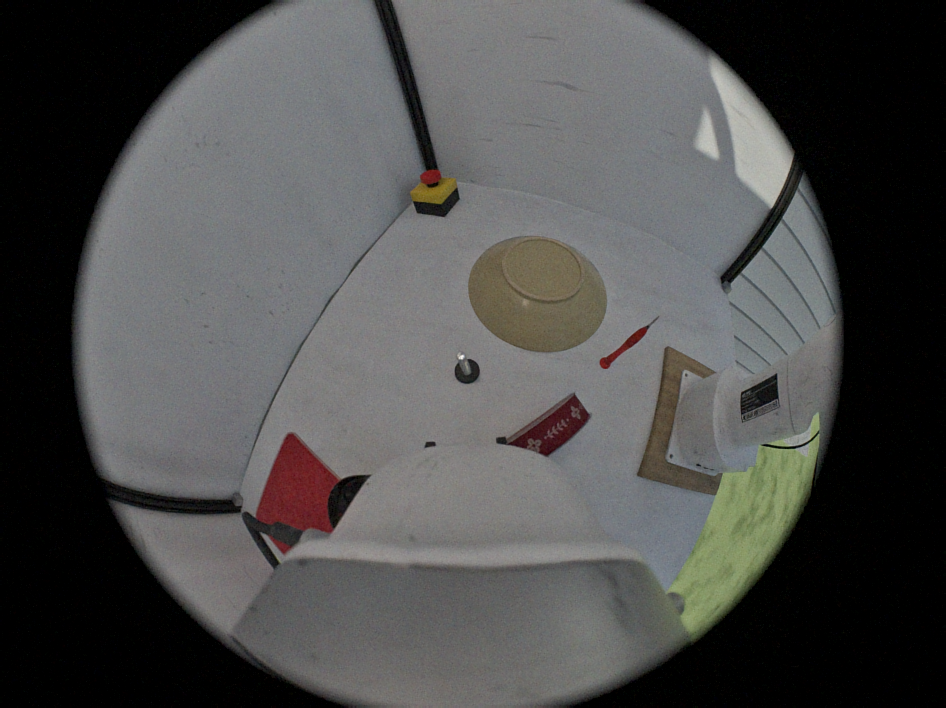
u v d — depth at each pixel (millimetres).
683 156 169
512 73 198
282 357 321
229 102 67
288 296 296
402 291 358
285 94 123
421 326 327
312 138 205
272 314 280
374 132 287
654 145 190
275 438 288
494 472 51
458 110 298
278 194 211
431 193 377
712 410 140
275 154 176
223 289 195
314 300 350
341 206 318
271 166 180
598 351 273
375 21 100
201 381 186
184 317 148
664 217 289
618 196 315
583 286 273
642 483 194
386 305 352
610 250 335
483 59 184
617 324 283
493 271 307
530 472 52
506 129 308
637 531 166
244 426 268
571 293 264
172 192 74
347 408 294
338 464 263
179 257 120
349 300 370
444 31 137
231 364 232
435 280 357
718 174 137
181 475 136
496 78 216
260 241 222
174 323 134
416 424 273
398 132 327
